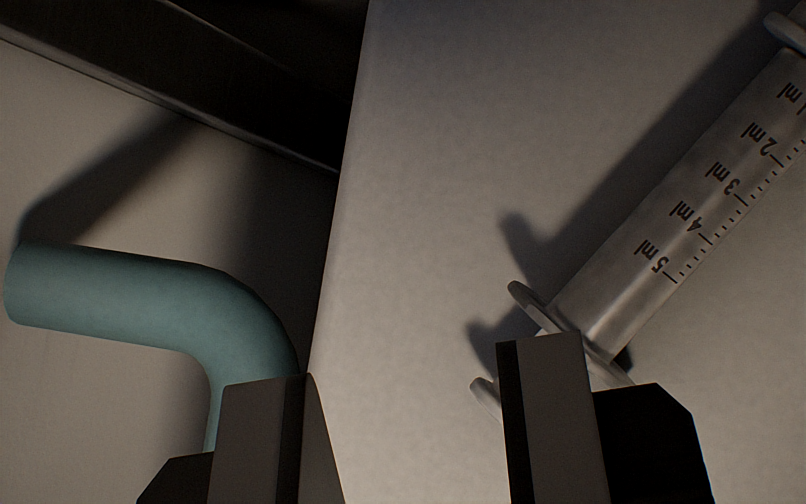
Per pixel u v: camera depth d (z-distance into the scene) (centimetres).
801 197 32.6
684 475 13.5
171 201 52.4
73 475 49.1
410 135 34.7
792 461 32.2
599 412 14.3
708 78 33.2
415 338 34.3
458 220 34.3
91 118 47.2
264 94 55.4
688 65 33.4
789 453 32.2
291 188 61.0
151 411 53.1
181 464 14.8
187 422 55.7
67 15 43.5
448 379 34.1
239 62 53.4
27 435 46.4
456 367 34.0
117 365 50.6
